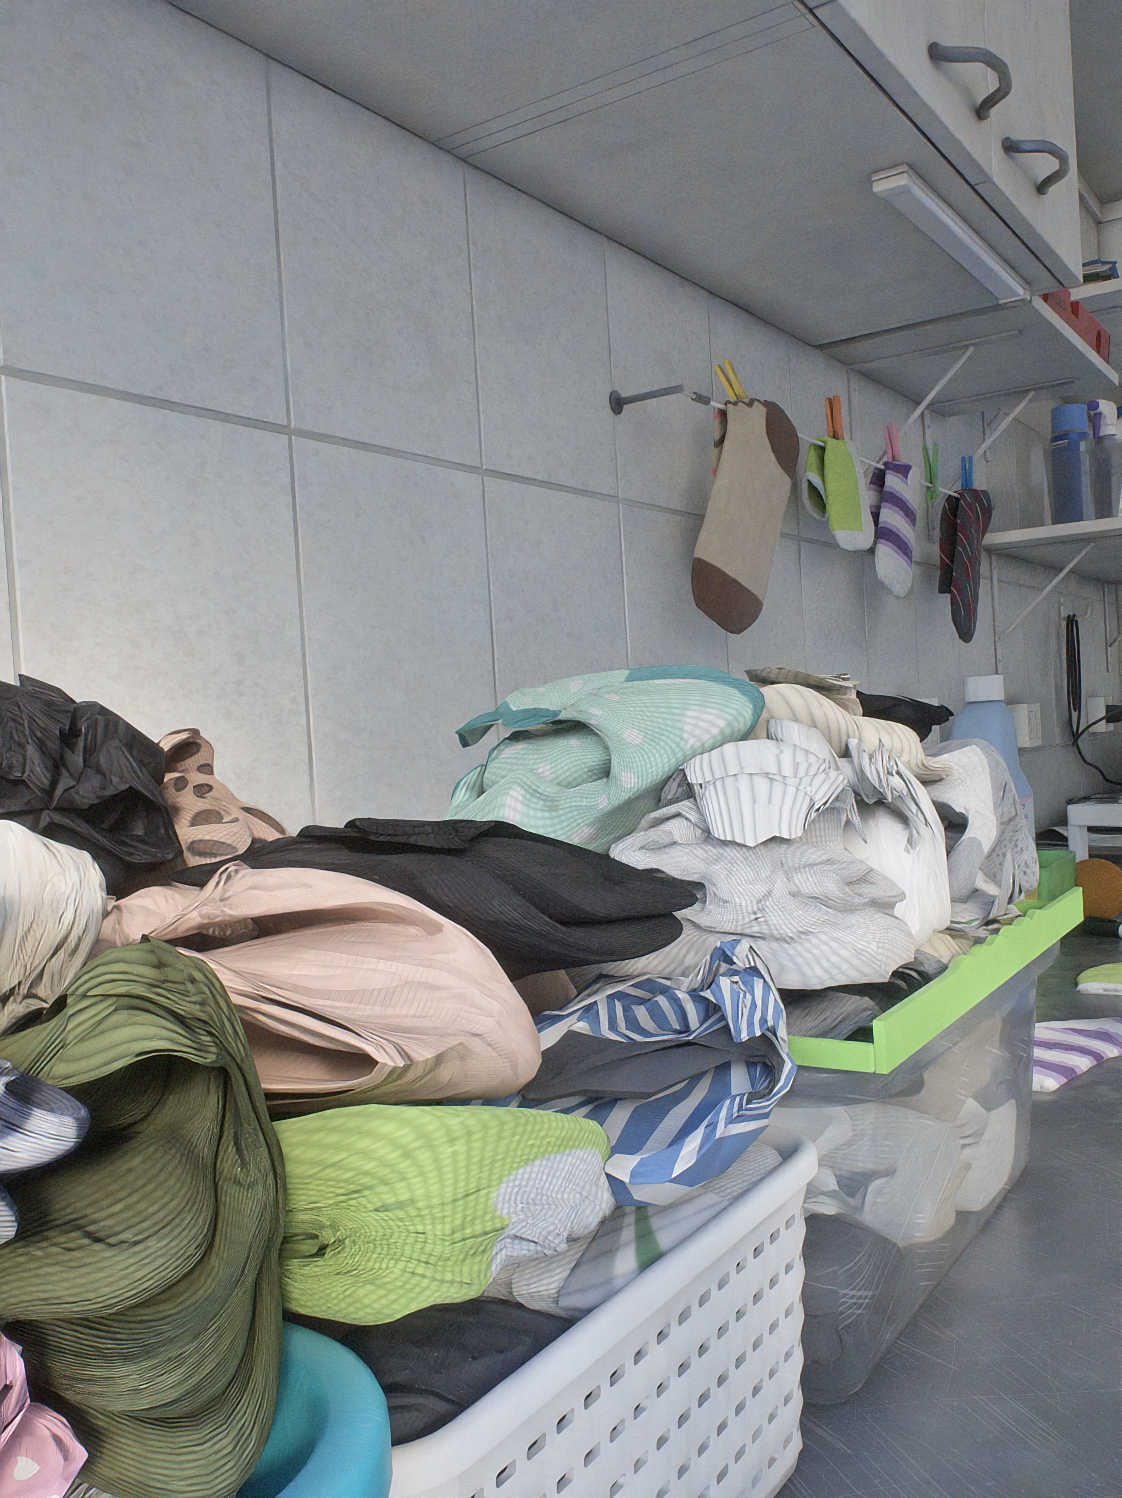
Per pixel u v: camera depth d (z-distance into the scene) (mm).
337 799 839
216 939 406
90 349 694
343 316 861
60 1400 198
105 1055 205
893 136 979
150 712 718
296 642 813
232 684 768
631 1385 336
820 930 463
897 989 549
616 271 1164
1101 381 1802
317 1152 276
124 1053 205
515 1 765
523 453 1030
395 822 422
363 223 881
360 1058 356
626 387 1171
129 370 715
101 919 231
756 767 480
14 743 441
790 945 462
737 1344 389
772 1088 428
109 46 712
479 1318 330
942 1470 436
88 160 697
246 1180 231
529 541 1033
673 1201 396
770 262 1240
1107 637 2942
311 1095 357
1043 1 1258
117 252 711
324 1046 295
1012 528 2290
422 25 785
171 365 739
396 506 899
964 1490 424
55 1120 179
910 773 553
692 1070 413
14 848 235
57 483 674
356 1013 305
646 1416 343
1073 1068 869
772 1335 411
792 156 1003
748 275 1273
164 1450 195
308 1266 266
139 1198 210
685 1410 366
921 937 536
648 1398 344
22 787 441
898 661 1759
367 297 882
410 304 920
